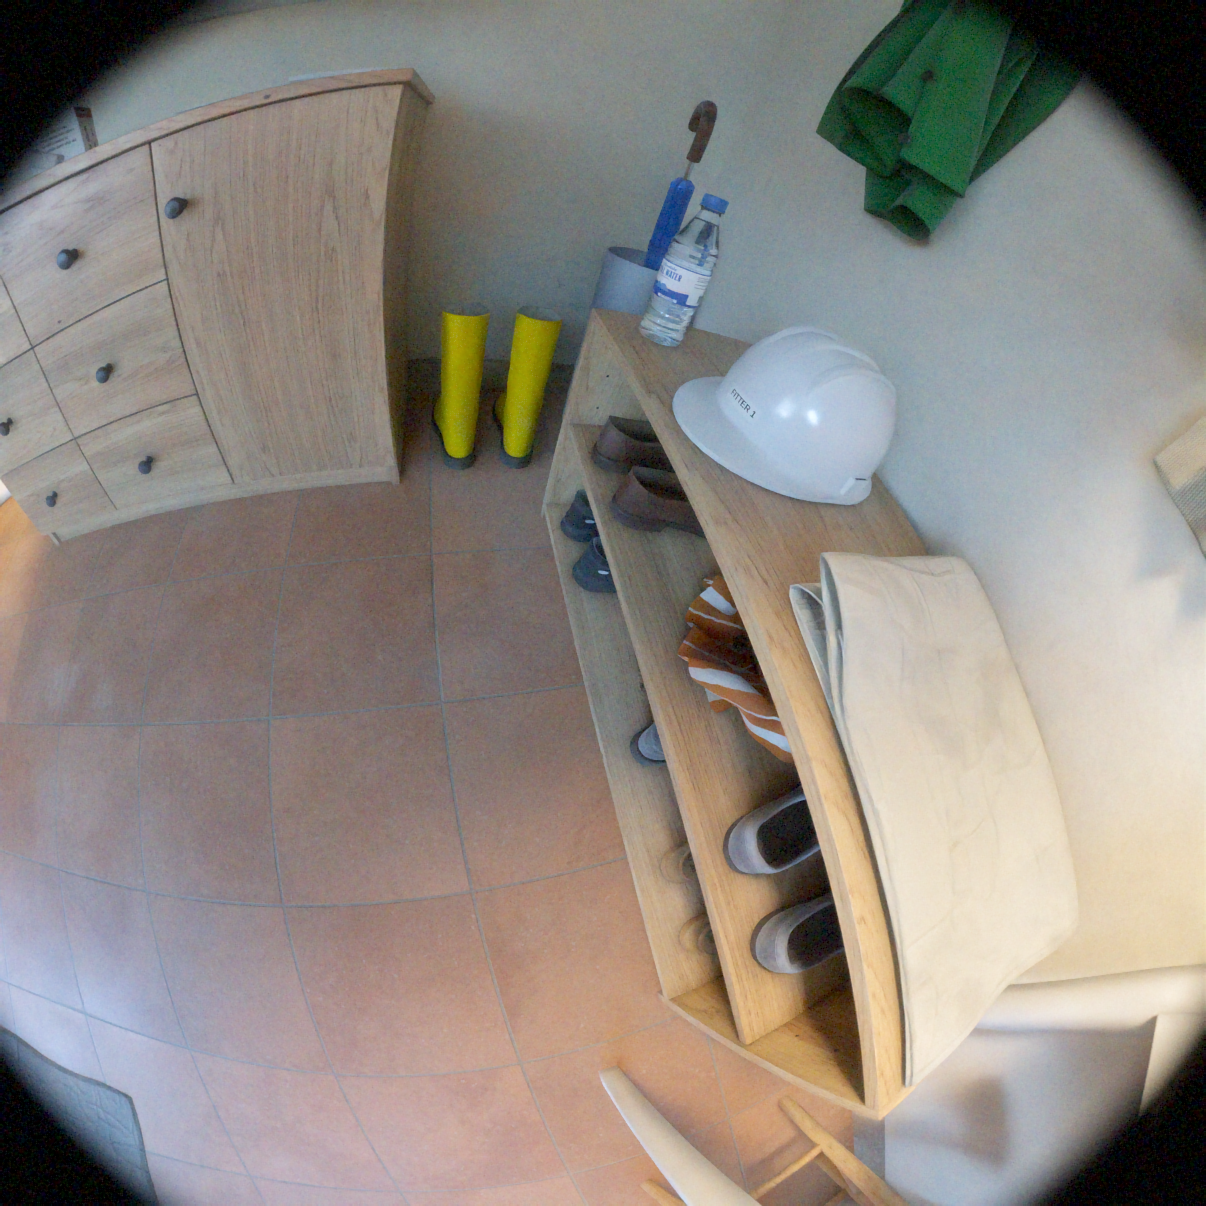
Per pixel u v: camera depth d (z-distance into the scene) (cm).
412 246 65.6
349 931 44.0
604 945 52.4
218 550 64.7
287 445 63.2
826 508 38.8
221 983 30.9
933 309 33.7
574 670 73.6
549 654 73.9
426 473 87.0
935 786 24.0
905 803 22.6
